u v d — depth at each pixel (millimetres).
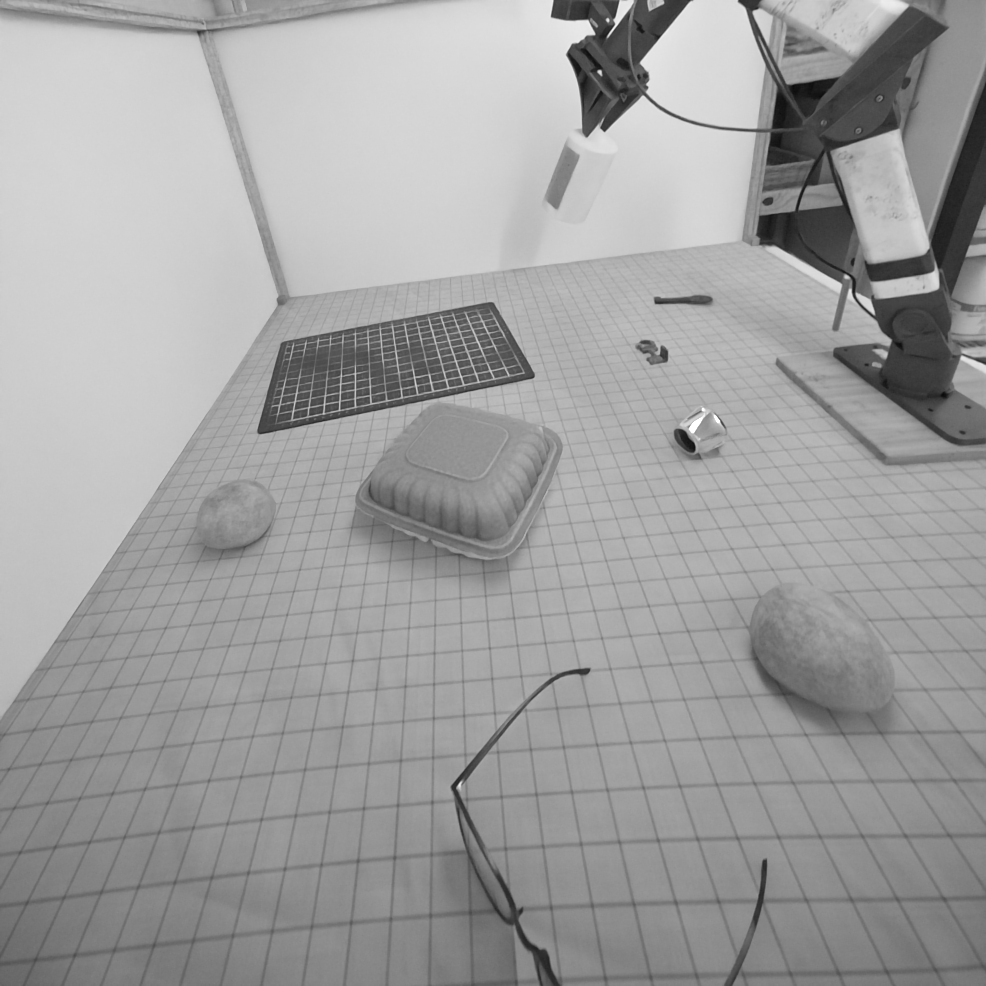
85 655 522
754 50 1046
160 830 395
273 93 1071
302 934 340
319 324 1123
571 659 455
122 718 465
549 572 531
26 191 567
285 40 1028
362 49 1037
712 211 1195
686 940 319
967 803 357
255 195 1147
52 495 553
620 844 354
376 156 1131
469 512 528
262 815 392
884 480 580
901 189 582
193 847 383
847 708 386
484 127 1107
